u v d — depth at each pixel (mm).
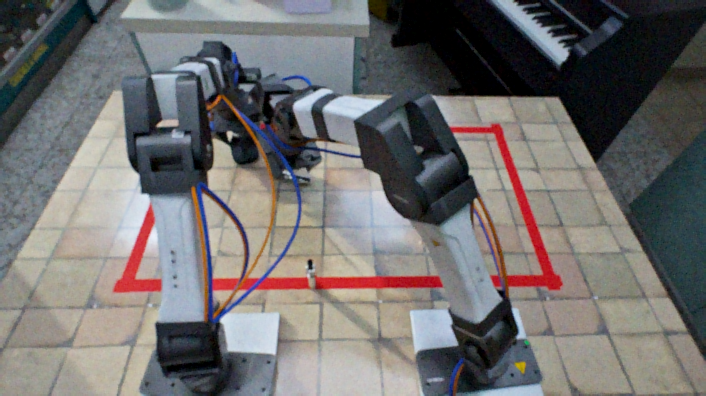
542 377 632
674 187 1512
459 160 464
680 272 1487
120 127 978
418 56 2569
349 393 627
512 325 546
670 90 2455
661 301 751
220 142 962
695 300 1426
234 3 1085
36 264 741
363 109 475
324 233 812
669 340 705
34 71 2127
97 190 854
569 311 730
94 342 658
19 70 2028
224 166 914
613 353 686
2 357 638
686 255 1461
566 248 816
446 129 457
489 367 542
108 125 980
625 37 1189
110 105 1027
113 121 990
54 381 619
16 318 677
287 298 721
